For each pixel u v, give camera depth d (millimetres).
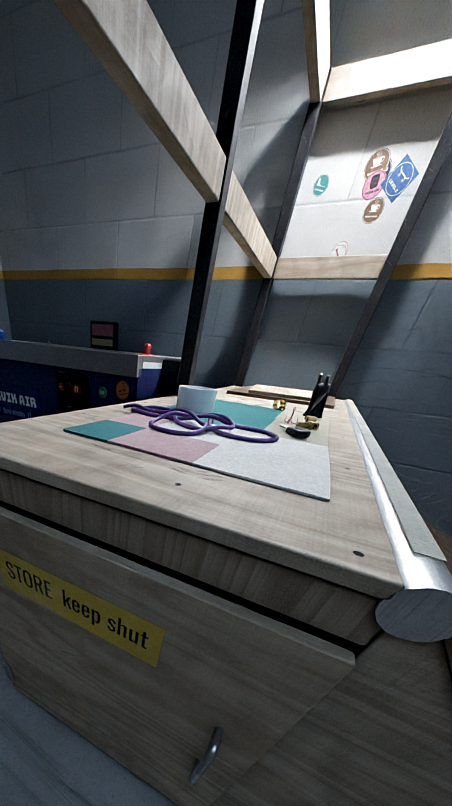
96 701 550
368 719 279
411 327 1235
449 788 273
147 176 1407
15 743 728
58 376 1294
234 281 1441
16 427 469
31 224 1770
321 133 1107
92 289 1783
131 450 417
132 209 1497
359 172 1108
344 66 983
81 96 1382
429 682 231
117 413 642
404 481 1501
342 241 1210
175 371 1232
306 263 1249
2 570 468
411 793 299
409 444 1421
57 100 1431
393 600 210
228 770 429
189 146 560
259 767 417
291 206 1189
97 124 1403
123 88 433
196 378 1743
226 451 441
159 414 615
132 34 389
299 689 279
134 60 405
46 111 1473
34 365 1332
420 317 1210
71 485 315
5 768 684
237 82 620
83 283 1791
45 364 1290
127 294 1702
